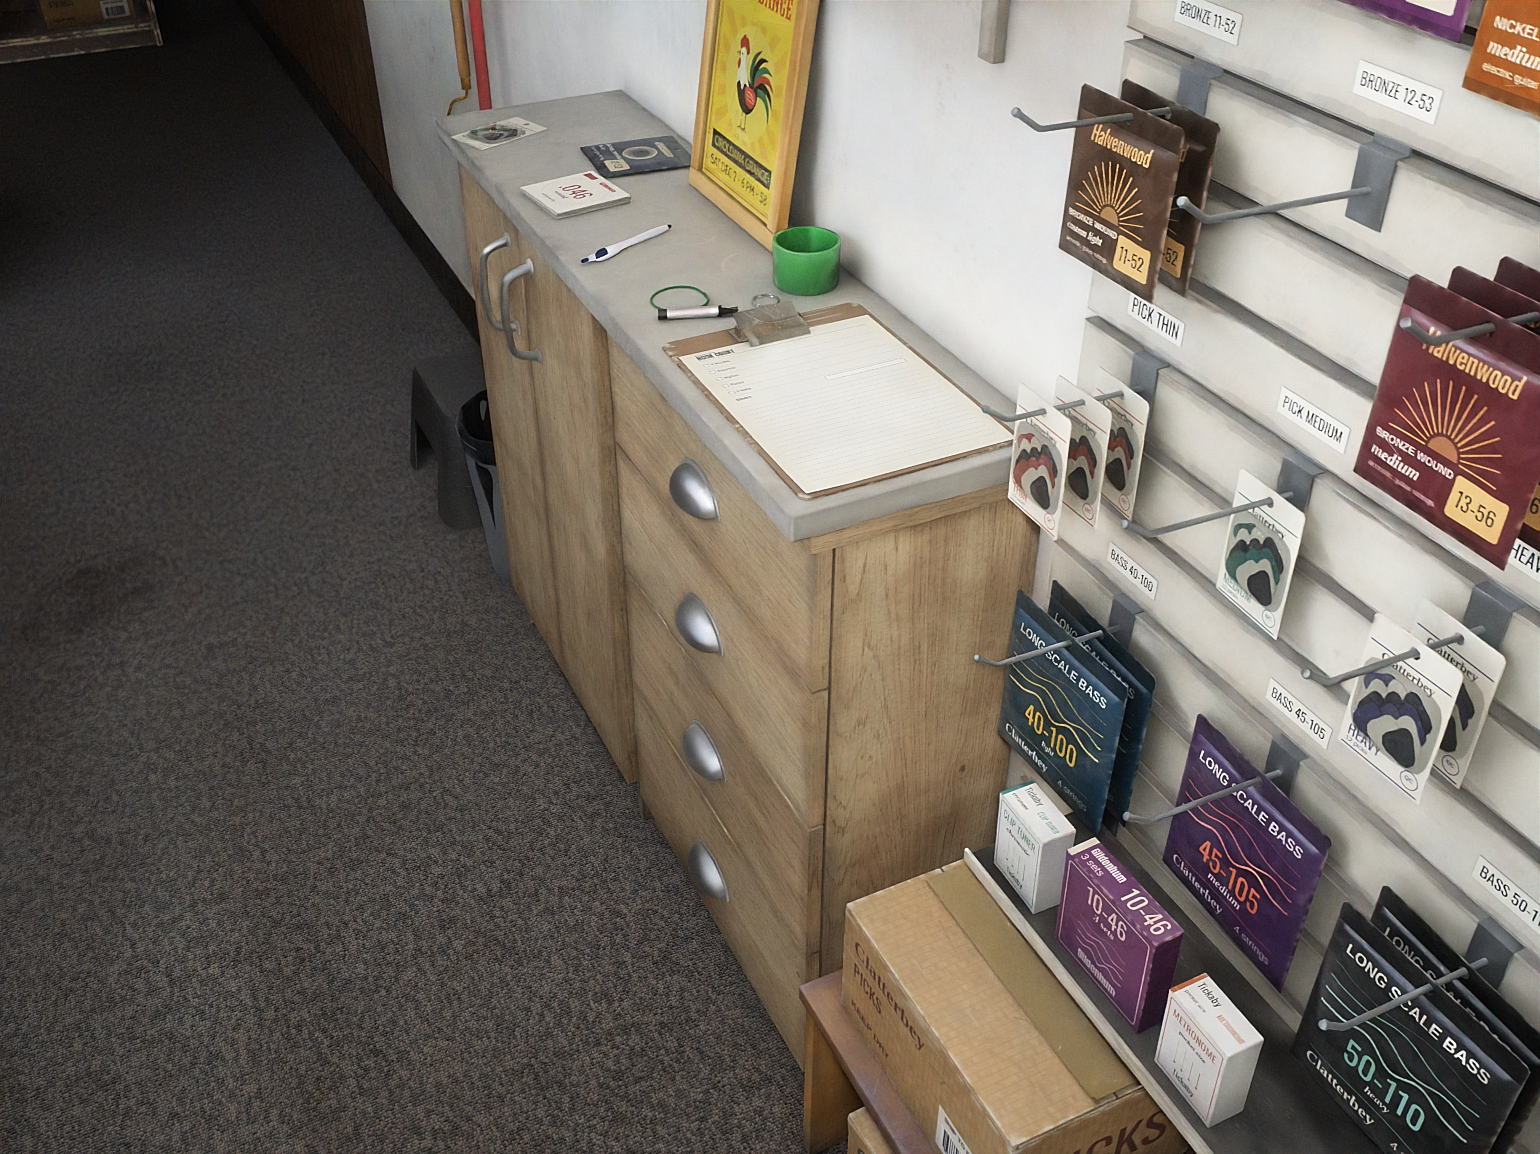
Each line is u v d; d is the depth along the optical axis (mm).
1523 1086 963
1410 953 1034
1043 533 1414
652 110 2055
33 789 2241
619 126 2008
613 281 1610
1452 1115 988
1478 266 864
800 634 1384
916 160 1446
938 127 1394
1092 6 1146
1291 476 1049
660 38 1959
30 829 2174
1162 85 1069
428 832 2169
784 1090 1817
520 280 1934
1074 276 1260
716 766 1724
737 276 1620
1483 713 920
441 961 1977
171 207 4085
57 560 2724
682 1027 1892
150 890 2078
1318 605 1064
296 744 2322
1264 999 1245
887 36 1434
